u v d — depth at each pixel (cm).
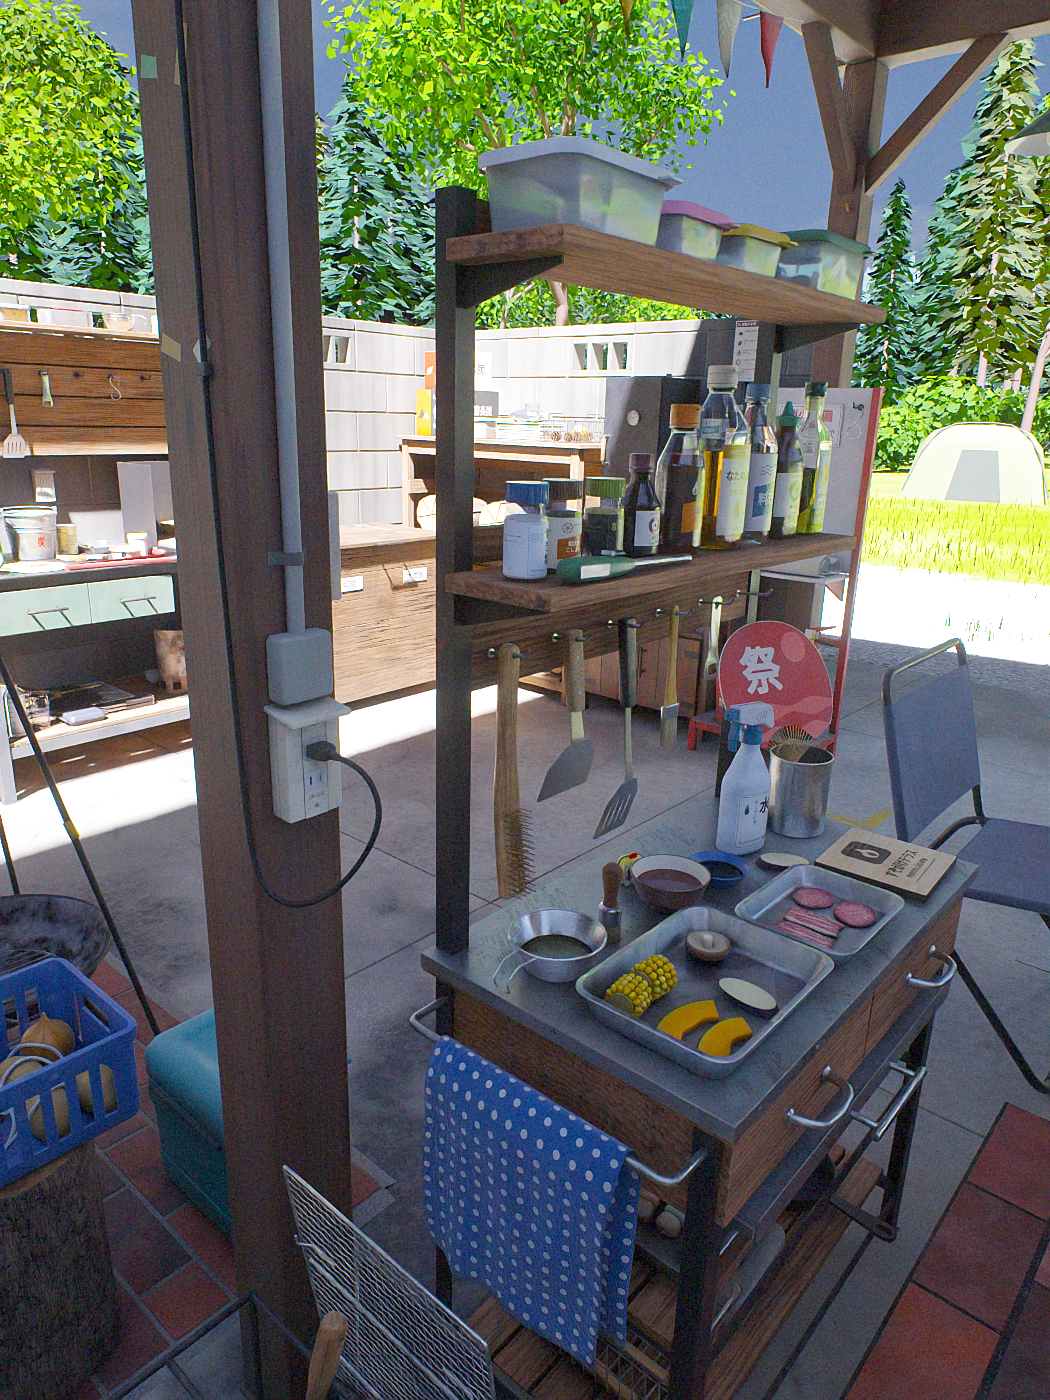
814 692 159.6
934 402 3080.7
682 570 109.4
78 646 396.0
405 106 1435.0
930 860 143.1
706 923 121.5
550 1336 103.8
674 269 95.7
